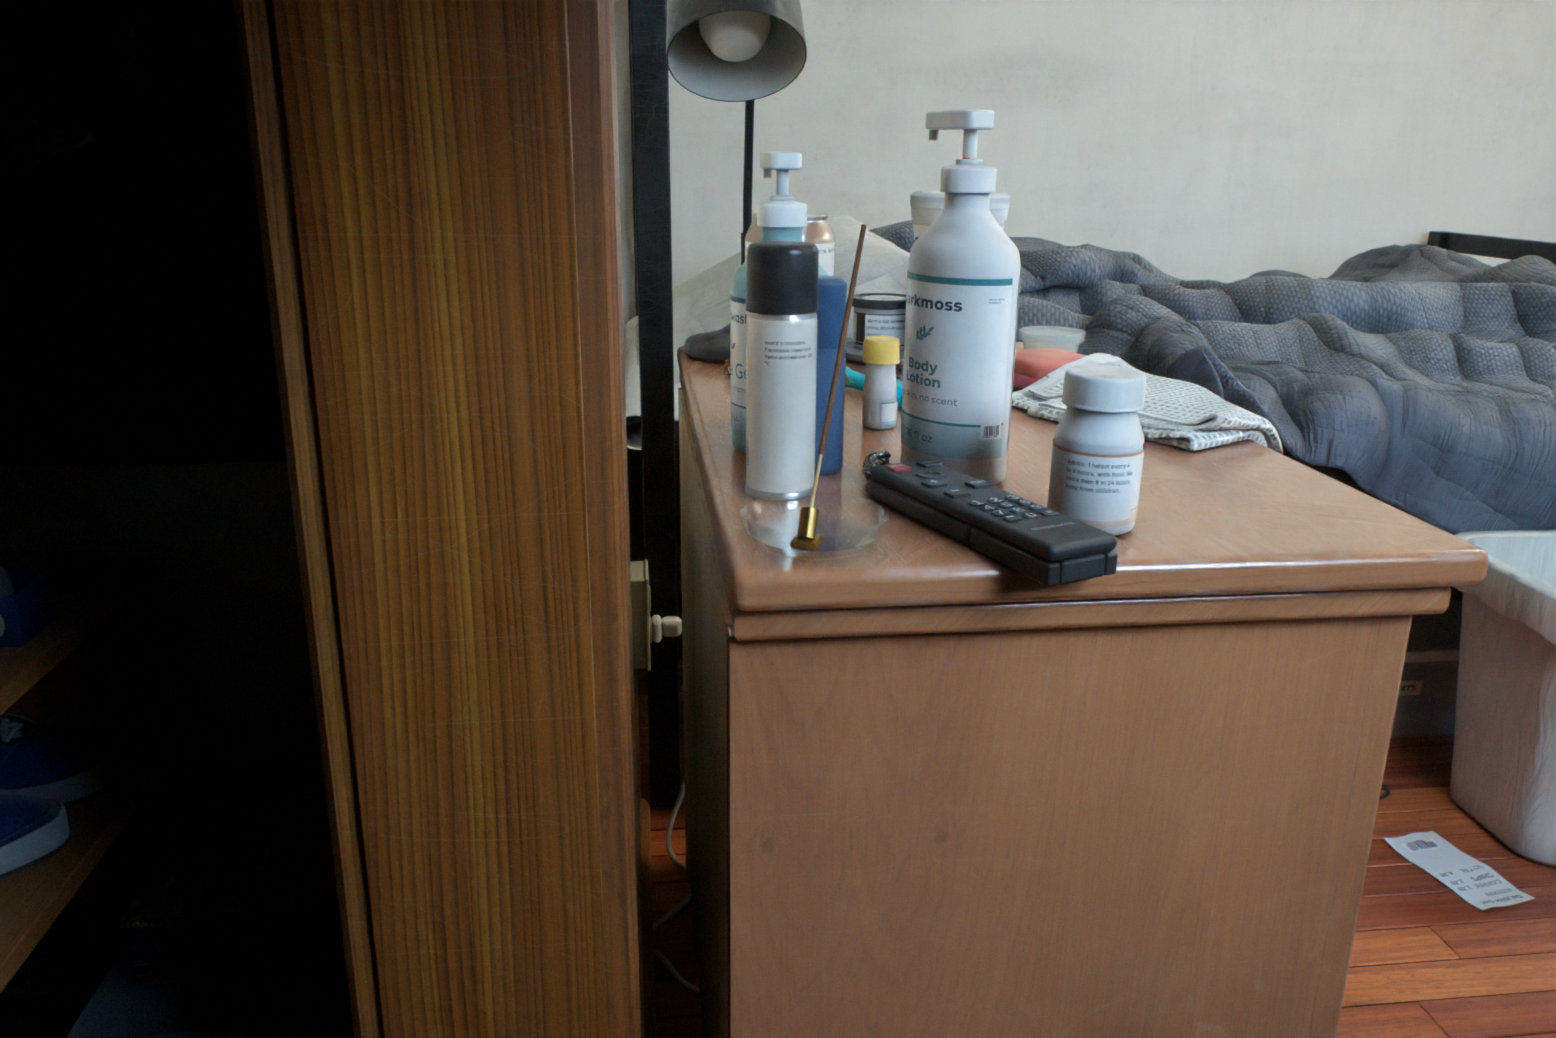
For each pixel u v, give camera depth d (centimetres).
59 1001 107.4
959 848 67.3
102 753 108.9
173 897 94.8
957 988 70.2
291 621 120.6
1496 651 146.6
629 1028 66.3
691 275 277.4
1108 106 276.9
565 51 50.6
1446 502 155.6
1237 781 68.1
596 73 51.4
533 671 58.8
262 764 115.3
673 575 146.2
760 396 69.5
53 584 99.0
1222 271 291.9
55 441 100.6
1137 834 68.4
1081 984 71.1
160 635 119.5
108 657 114.3
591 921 63.4
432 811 60.4
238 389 100.6
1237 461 80.8
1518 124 289.6
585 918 63.3
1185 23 273.4
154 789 118.8
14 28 68.1
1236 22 274.7
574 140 52.1
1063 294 207.8
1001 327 70.6
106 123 72.4
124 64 77.6
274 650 121.3
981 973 70.1
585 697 59.5
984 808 66.7
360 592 56.6
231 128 94.7
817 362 74.1
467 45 50.0
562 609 58.0
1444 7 279.1
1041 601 62.1
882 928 68.3
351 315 52.7
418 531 56.0
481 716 59.2
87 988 112.6
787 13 92.0
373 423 54.3
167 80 92.7
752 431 70.6
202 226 96.1
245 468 115.5
